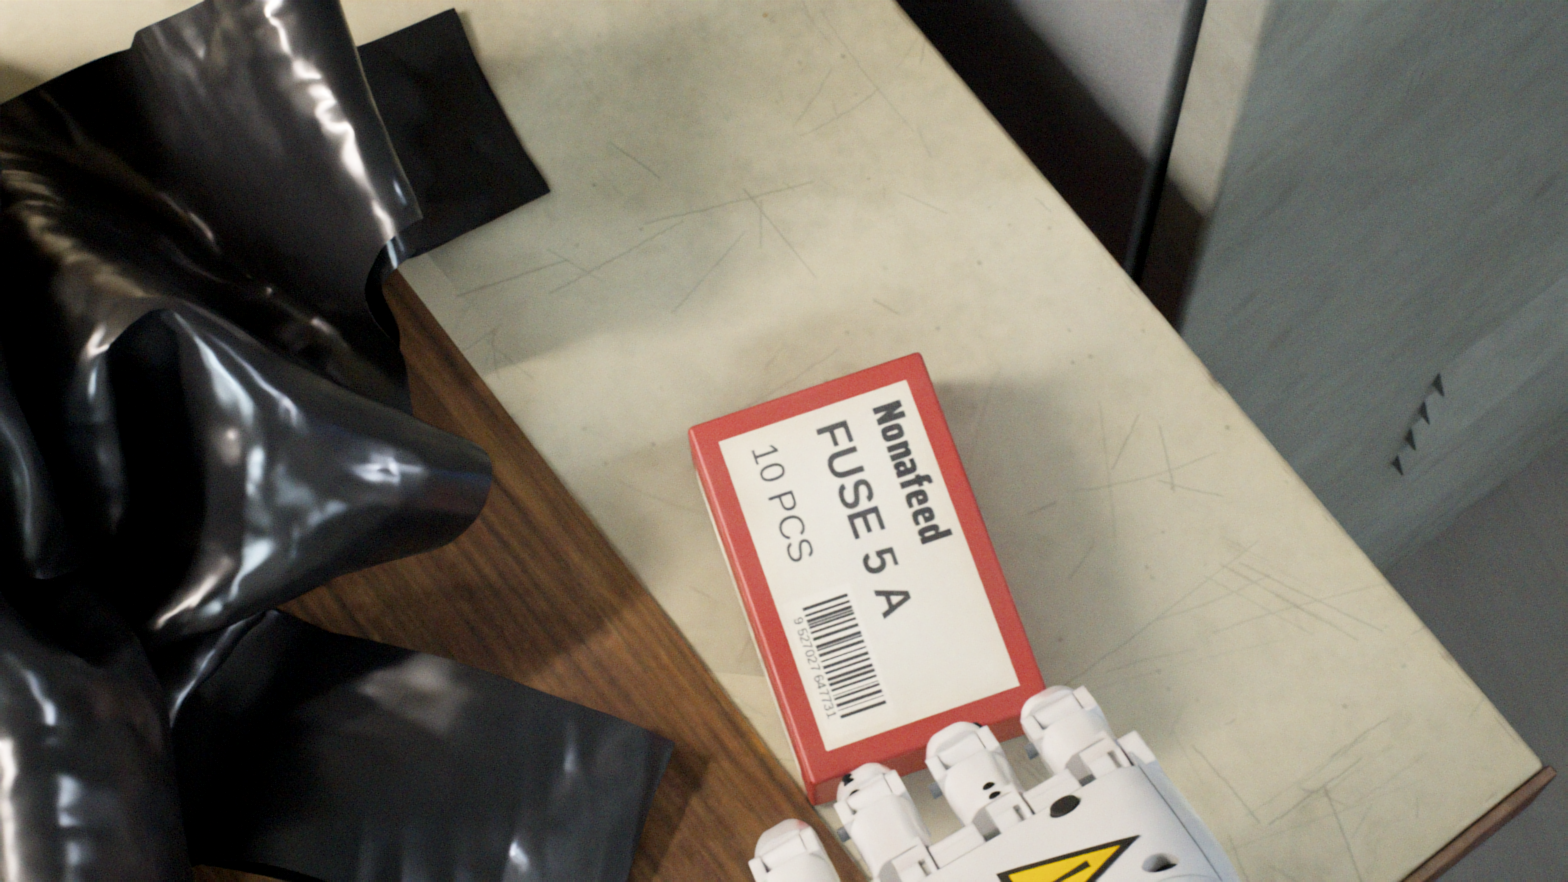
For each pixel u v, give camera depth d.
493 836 0.695
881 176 0.766
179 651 0.702
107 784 0.640
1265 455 0.743
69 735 0.636
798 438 0.722
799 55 0.776
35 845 0.629
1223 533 0.737
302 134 0.707
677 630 0.732
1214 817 0.717
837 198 0.765
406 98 0.770
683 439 0.746
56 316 0.684
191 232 0.759
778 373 0.751
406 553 0.711
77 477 0.688
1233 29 0.705
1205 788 0.719
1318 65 0.742
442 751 0.700
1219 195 0.778
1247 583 0.733
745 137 0.770
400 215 0.701
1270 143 0.769
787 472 0.719
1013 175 0.766
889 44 0.777
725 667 0.729
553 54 0.777
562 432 0.747
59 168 0.760
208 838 0.705
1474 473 1.435
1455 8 0.780
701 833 0.716
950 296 0.756
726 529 0.716
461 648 0.730
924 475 0.719
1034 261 0.759
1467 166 0.928
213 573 0.689
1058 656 0.729
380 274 0.712
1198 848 0.554
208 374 0.677
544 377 0.751
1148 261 0.847
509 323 0.756
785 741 0.723
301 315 0.748
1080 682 0.727
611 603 0.733
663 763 0.714
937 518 0.716
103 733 0.643
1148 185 0.809
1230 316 0.885
